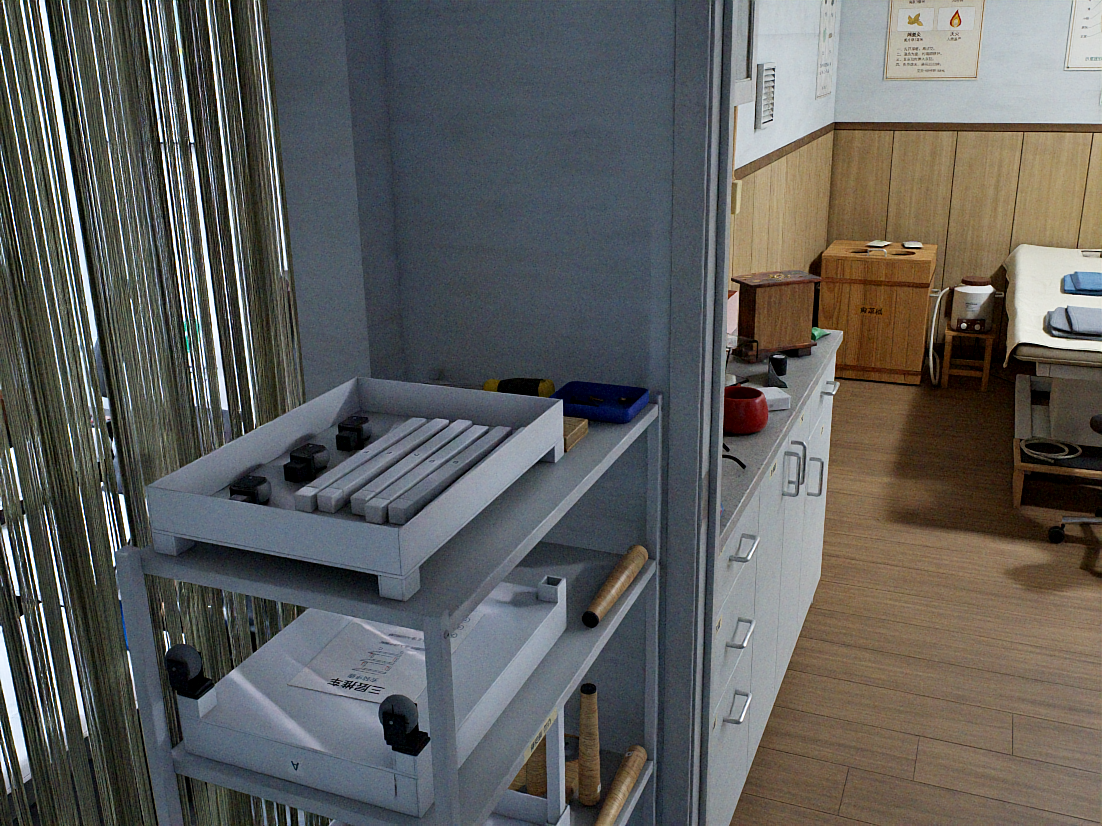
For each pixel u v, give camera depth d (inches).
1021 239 209.37
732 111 56.12
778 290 103.45
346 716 44.55
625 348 60.13
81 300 50.33
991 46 201.30
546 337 61.83
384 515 42.22
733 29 54.46
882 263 199.88
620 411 55.19
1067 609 124.69
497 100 58.53
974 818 91.88
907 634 120.23
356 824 42.08
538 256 60.45
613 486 63.15
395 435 49.48
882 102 211.59
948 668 113.63
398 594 38.40
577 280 59.98
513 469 46.13
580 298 60.25
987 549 139.56
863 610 125.45
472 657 48.62
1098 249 202.66
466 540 43.01
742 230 148.92
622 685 67.29
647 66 54.82
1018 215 208.27
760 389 93.77
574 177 58.18
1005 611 124.55
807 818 92.31
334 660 48.54
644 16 54.11
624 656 66.56
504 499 46.79
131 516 54.88
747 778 97.46
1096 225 203.59
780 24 158.41
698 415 59.29
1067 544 140.44
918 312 200.10
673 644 64.45
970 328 198.17
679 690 65.29
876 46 208.91
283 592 39.74
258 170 60.61
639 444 61.64
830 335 114.35
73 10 47.55
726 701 79.68
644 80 55.10
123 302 52.08
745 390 88.66
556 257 60.04
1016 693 109.09
